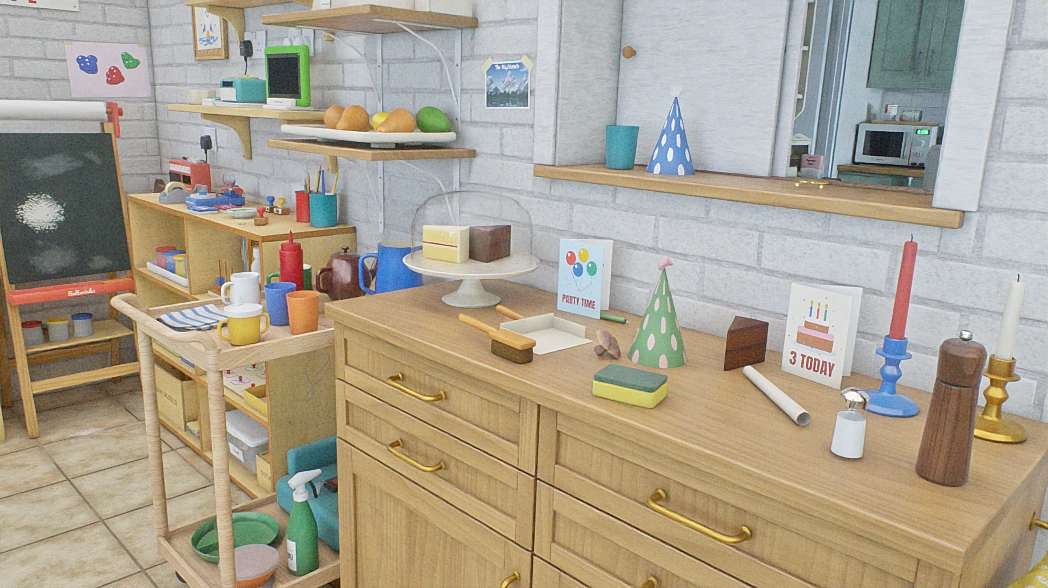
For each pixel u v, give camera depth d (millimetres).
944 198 1116
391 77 2039
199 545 1910
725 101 1567
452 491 1374
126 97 3143
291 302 1677
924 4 4832
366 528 1628
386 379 1416
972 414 861
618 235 1574
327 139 1933
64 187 2773
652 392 1068
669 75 1652
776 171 1534
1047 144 1030
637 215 1533
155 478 1867
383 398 1492
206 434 2608
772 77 1489
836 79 4876
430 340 1345
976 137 1075
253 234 2092
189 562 1845
